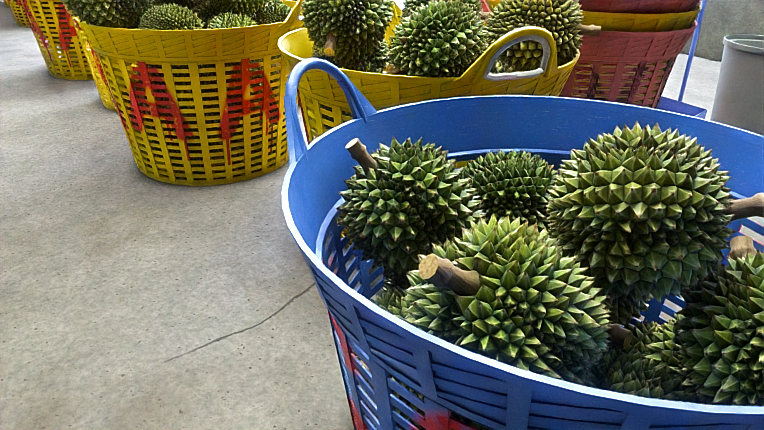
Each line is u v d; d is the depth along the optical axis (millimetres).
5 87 2723
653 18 1584
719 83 2100
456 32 1069
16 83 2789
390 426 569
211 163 1730
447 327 468
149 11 1527
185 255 1409
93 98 2576
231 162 1748
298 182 685
